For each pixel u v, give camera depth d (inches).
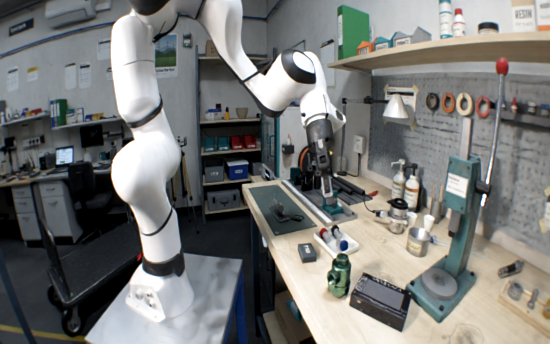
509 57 15.29
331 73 62.13
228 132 123.48
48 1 71.31
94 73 91.77
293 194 41.03
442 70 28.56
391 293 16.27
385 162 43.16
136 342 16.35
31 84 76.34
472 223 15.11
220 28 18.34
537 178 14.01
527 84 14.44
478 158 13.38
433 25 28.70
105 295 58.74
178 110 112.03
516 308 10.49
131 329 17.51
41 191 68.85
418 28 25.88
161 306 19.15
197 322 19.84
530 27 10.84
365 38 42.80
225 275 26.85
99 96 95.12
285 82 20.38
